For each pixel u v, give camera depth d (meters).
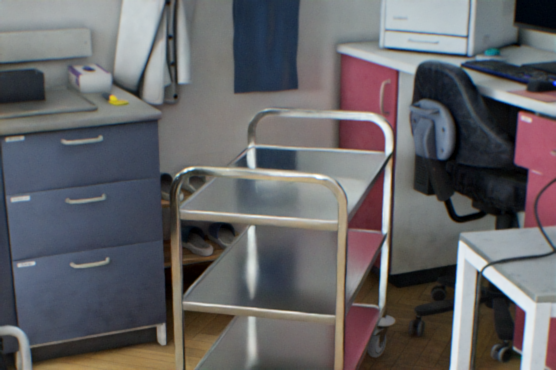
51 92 4.055
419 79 3.815
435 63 3.723
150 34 4.147
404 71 4.281
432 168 3.841
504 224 4.075
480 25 4.235
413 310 4.422
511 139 3.644
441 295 4.480
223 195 3.301
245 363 3.535
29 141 3.634
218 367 3.510
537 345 1.983
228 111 4.570
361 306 3.977
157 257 3.968
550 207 3.538
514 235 2.254
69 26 4.190
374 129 4.495
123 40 4.198
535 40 4.495
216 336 4.200
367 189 3.359
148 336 4.147
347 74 4.627
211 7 4.383
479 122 3.649
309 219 3.054
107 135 3.732
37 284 3.824
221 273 3.493
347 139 4.721
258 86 4.476
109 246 3.879
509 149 3.631
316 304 3.240
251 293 3.328
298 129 4.727
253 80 4.456
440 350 4.059
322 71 4.674
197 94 4.490
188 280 4.759
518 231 2.278
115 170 3.787
